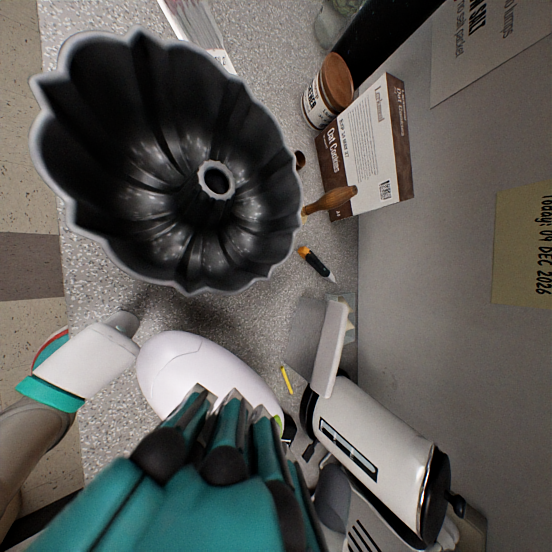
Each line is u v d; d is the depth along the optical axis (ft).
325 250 1.358
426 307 1.214
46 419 1.382
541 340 0.836
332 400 1.154
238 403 0.181
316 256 1.190
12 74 2.277
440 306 1.150
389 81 0.843
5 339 2.325
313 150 1.249
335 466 0.190
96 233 0.434
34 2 2.352
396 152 0.910
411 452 0.829
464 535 1.017
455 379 1.105
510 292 0.901
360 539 1.097
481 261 0.986
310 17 1.187
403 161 0.958
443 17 1.061
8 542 2.248
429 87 1.141
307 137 1.213
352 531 1.131
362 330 1.645
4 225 2.287
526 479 0.893
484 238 0.972
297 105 1.154
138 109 0.596
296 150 1.077
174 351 0.493
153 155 0.718
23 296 2.393
